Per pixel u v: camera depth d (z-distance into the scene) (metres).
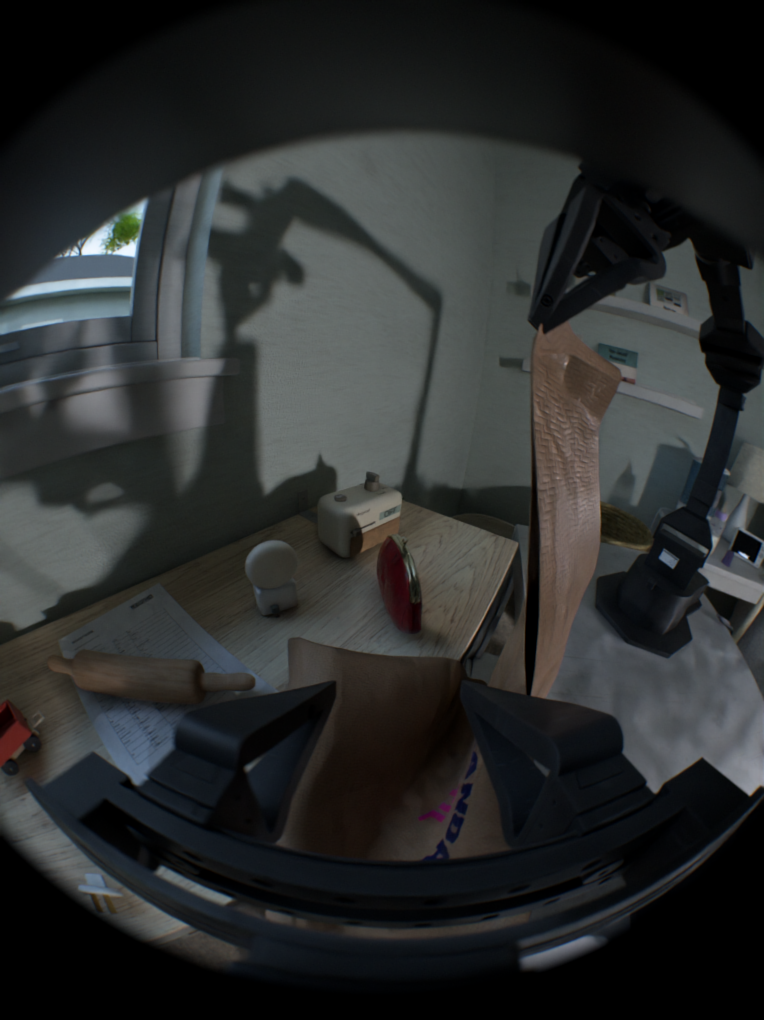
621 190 0.057
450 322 0.851
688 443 0.742
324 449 0.575
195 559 0.381
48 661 0.138
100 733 0.123
